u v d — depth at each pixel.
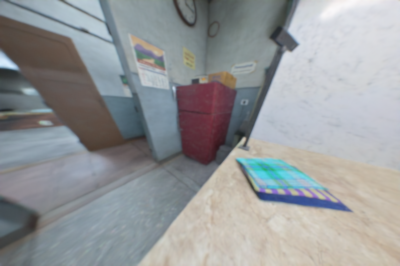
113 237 0.592
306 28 0.349
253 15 0.831
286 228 0.175
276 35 0.241
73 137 2.068
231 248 0.147
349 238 0.165
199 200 0.218
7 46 0.840
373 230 0.177
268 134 0.577
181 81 1.060
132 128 1.961
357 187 0.274
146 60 0.733
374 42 0.290
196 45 1.044
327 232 0.171
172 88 1.004
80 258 0.509
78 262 0.497
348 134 0.396
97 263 0.496
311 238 0.163
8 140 1.805
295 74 0.412
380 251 0.151
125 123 1.829
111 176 1.062
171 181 1.029
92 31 1.184
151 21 0.678
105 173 1.101
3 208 0.536
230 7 0.897
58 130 2.466
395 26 0.265
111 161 1.320
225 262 0.134
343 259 0.141
